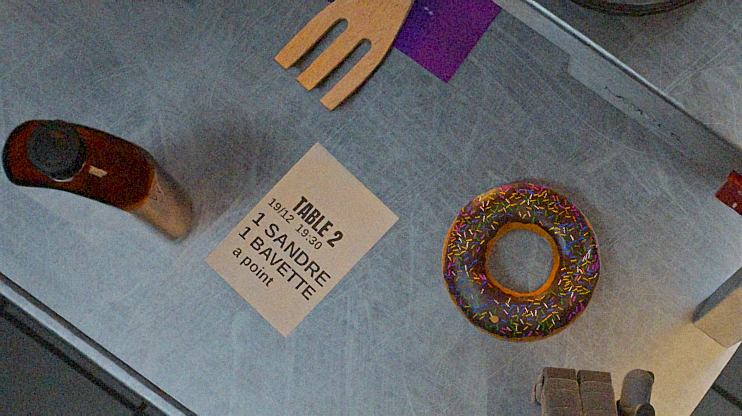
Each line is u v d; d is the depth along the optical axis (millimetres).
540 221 1190
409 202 1219
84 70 1223
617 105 796
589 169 1220
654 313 1216
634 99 749
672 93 718
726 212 1219
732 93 718
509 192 1188
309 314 1216
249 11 1225
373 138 1221
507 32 1224
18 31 1224
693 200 1219
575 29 719
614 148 1221
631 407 976
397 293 1216
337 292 1216
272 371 1214
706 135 727
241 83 1223
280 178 1220
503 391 1213
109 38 1224
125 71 1223
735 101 718
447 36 1222
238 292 1216
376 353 1214
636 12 693
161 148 1221
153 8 1225
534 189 1191
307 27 1214
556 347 1215
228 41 1224
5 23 1224
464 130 1221
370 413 1213
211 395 1213
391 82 1223
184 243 1218
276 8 1225
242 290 1216
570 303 1185
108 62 1223
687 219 1219
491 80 1223
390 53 1224
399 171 1220
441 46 1222
